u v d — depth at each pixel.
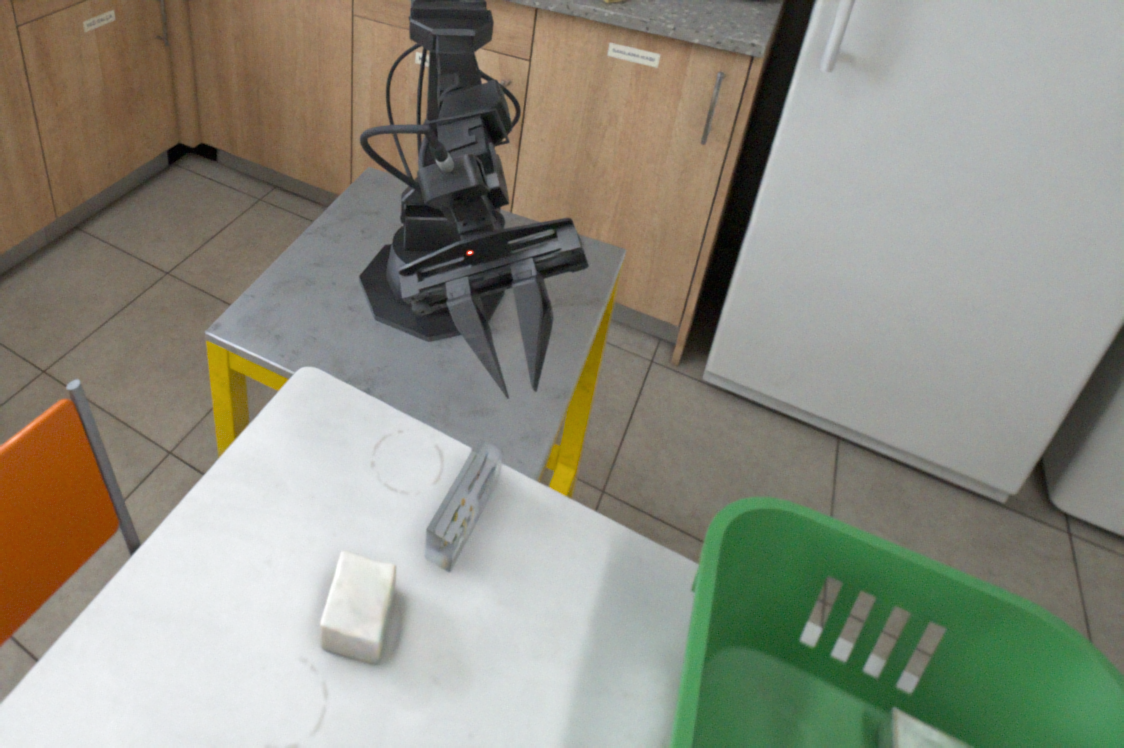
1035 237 1.370
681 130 1.714
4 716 0.647
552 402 0.993
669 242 1.837
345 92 2.192
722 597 0.670
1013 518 1.619
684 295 1.871
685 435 1.781
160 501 1.614
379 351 1.062
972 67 1.321
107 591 0.736
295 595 0.736
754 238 1.644
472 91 0.783
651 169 1.788
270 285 1.172
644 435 1.779
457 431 0.952
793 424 1.813
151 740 0.634
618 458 1.725
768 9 1.679
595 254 1.251
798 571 0.655
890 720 0.625
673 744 0.498
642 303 1.943
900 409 1.621
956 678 0.618
